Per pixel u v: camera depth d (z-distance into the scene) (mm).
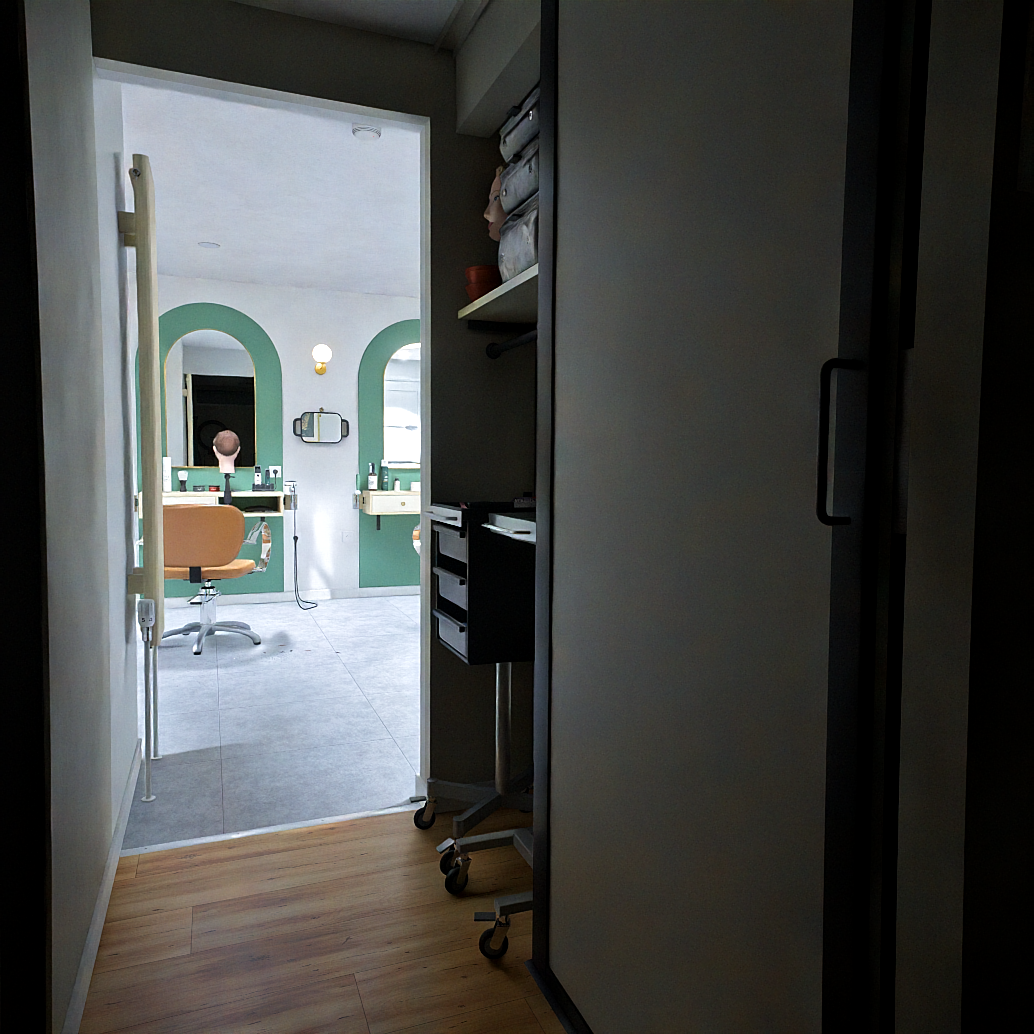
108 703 2012
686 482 1123
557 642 1549
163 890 1970
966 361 696
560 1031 1492
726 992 1058
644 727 1242
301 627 5044
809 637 898
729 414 1029
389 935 1783
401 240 4615
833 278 857
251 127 3096
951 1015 725
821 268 874
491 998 1580
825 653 875
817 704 888
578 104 1432
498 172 2150
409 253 4898
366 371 6069
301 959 1699
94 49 1974
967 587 698
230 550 4358
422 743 2462
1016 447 702
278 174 3590
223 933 1792
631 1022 1299
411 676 3907
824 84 869
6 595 1242
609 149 1325
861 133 813
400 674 3942
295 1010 1546
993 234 678
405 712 3346
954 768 714
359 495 5914
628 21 1262
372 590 6189
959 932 714
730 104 1022
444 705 2388
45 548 1269
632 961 1292
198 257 5069
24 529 1245
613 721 1338
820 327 876
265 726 3165
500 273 2022
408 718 3269
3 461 1230
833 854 863
